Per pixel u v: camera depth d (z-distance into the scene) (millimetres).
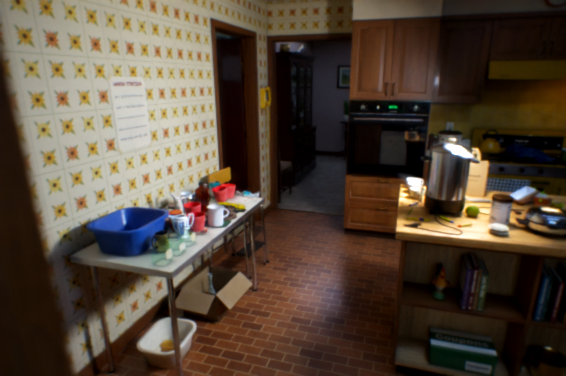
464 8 3359
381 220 3895
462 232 1789
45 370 143
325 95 8132
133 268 1805
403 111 3512
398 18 3326
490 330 2118
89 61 1949
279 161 5017
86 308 2074
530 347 2080
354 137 3701
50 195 1799
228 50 3989
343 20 3995
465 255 1988
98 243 1919
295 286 3080
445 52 3532
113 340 2300
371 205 3878
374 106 3574
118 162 2210
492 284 2039
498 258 1990
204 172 3180
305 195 5521
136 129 2328
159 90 2514
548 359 2028
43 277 138
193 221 2173
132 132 2296
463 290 1879
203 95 3057
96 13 1965
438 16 3222
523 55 3358
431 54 3318
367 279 3188
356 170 3792
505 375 1990
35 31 1658
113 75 2114
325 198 5380
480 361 1976
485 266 1907
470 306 1890
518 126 3805
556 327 1786
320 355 2307
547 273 1772
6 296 126
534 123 3757
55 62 1764
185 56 2767
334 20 4021
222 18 3247
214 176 3106
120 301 2329
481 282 1847
